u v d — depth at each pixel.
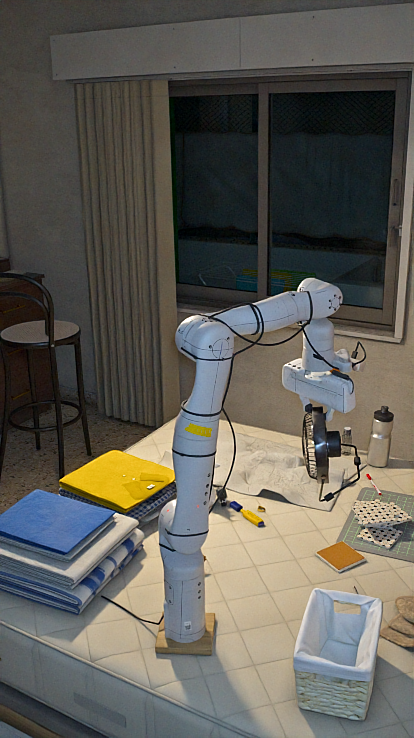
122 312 3.989
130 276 3.875
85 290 4.256
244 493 2.270
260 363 3.782
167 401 4.015
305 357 1.626
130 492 2.083
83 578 1.746
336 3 3.030
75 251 4.205
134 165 3.649
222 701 1.462
